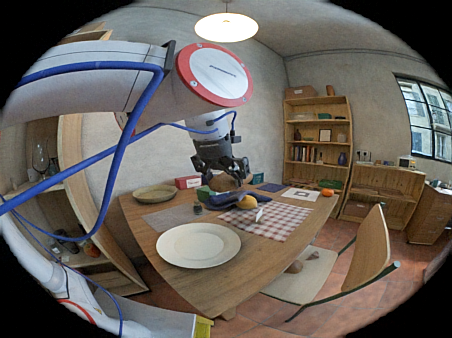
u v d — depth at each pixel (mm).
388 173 1084
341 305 242
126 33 255
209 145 271
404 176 918
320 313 236
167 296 468
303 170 1906
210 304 126
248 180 400
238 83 100
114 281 369
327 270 369
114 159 69
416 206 673
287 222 423
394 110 818
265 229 391
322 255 478
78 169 53
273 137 1551
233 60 89
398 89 618
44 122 257
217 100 89
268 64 1294
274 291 309
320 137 1536
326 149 1618
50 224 318
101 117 504
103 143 553
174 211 512
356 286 115
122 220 670
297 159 1756
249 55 1055
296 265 419
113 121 558
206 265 227
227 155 300
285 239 331
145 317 98
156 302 386
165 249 272
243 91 106
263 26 685
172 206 561
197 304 123
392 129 934
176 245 303
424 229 381
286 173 1873
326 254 479
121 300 141
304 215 460
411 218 689
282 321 245
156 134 745
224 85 90
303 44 986
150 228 379
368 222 344
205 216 484
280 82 1515
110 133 566
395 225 837
